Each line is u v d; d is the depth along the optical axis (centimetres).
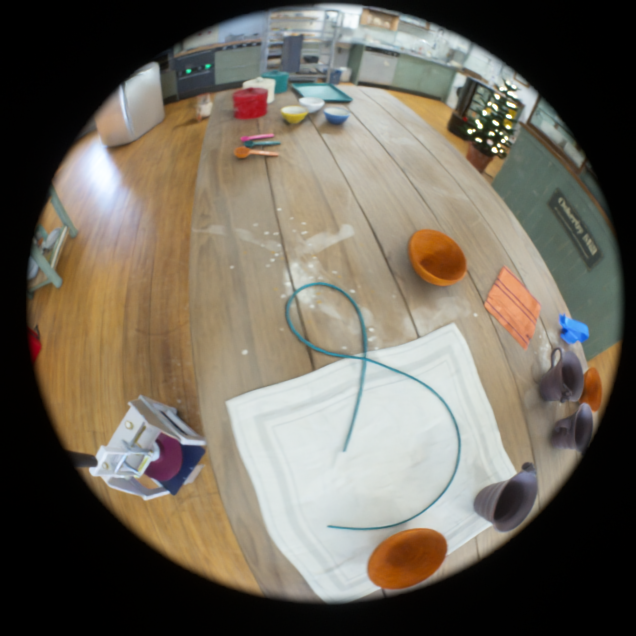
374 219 56.0
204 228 50.0
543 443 35.4
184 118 234.8
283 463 32.5
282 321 42.7
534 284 54.8
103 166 185.9
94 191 165.5
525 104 244.9
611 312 97.1
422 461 34.1
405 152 73.9
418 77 321.7
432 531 24.3
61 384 90.6
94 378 99.1
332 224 53.7
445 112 336.3
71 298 116.5
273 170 60.9
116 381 101.8
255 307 43.3
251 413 35.3
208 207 52.9
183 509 79.5
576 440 30.7
